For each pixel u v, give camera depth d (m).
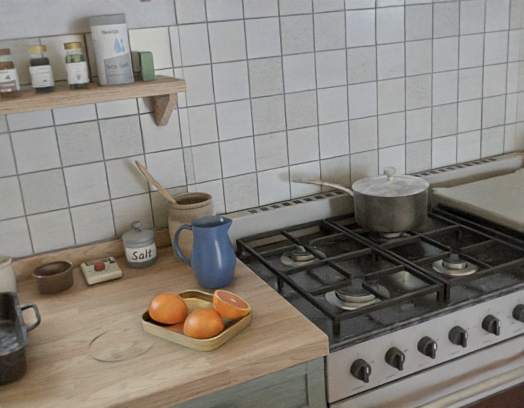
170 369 1.063
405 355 1.257
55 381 1.055
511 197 1.694
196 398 1.072
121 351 1.134
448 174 1.921
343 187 1.677
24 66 1.397
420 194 1.590
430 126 1.927
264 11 1.606
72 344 1.173
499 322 1.302
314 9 1.663
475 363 1.347
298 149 1.749
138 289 1.389
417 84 1.868
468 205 1.672
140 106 1.530
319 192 1.814
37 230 1.498
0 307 1.271
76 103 1.271
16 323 1.229
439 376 1.309
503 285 1.361
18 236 1.484
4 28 1.371
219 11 1.555
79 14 1.429
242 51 1.607
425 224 1.764
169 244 1.631
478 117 2.001
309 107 1.730
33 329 1.244
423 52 1.848
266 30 1.620
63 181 1.496
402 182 1.631
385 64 1.801
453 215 1.740
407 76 1.851
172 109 1.452
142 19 1.491
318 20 1.677
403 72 1.836
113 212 1.568
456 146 1.996
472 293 1.336
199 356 1.096
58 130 1.463
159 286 1.396
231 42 1.588
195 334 1.146
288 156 1.743
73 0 1.416
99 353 1.133
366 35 1.751
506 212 1.582
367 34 1.751
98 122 1.502
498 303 1.336
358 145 1.831
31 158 1.453
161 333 1.164
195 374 1.042
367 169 1.867
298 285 1.345
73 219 1.529
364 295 1.321
